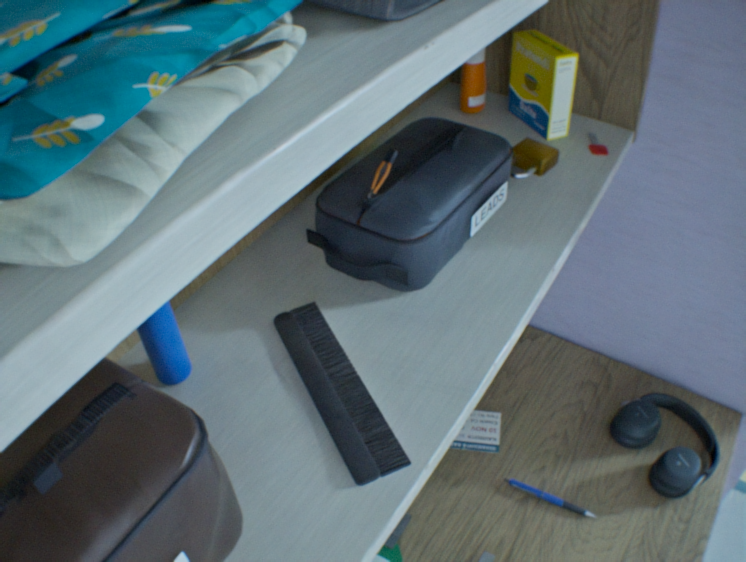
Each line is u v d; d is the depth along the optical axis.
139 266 0.135
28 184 0.107
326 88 0.184
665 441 0.868
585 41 0.676
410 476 0.406
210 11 0.143
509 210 0.604
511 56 0.748
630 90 0.682
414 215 0.489
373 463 0.411
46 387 0.123
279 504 0.398
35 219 0.130
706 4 0.582
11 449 0.293
